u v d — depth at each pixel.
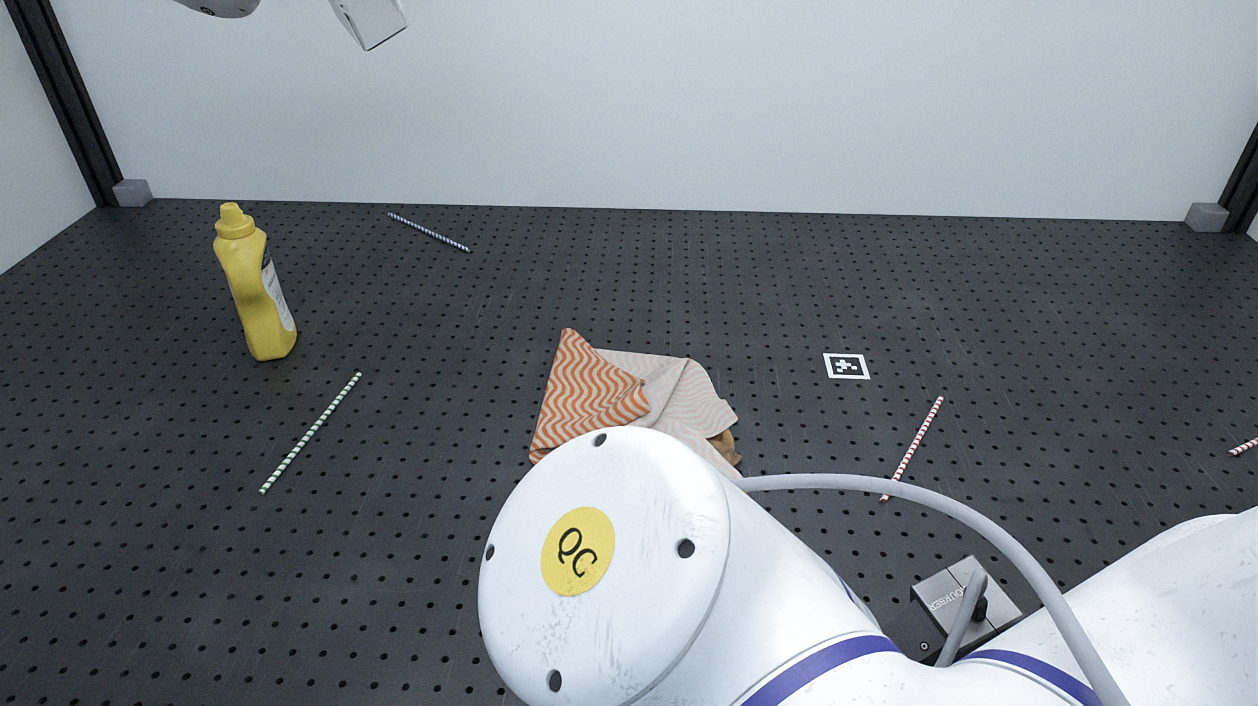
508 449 0.817
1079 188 1.230
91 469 0.792
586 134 1.216
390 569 0.691
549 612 0.243
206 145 1.259
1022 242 1.198
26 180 1.149
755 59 1.135
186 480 0.779
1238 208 1.195
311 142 1.247
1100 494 0.766
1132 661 0.232
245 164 1.275
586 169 1.251
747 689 0.231
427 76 1.174
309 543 0.714
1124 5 1.068
